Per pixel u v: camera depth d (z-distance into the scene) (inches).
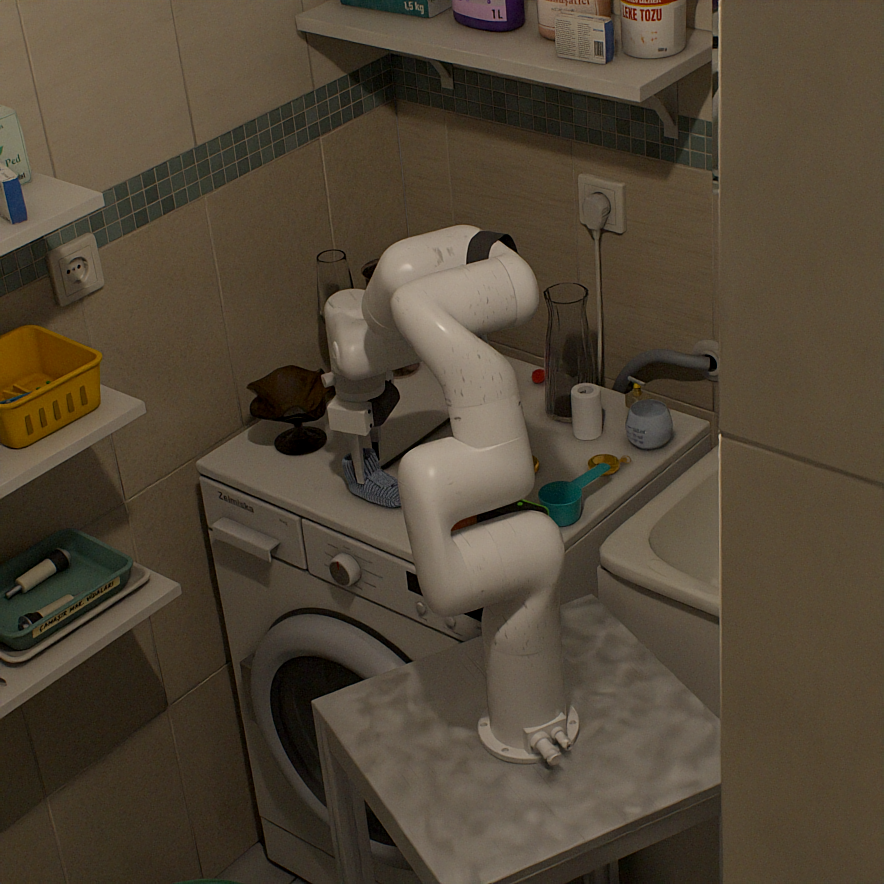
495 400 80.41
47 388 91.58
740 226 41.48
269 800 122.49
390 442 109.32
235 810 125.83
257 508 107.12
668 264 109.05
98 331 103.46
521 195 114.25
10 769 107.98
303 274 115.57
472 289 81.64
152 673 115.19
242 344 112.99
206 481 109.38
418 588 100.40
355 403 99.88
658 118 104.59
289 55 109.09
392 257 85.33
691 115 102.96
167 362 108.39
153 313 106.38
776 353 42.48
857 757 46.87
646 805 84.12
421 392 114.10
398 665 104.07
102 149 99.96
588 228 111.87
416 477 80.17
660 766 86.25
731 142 40.59
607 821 83.44
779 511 44.70
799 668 46.74
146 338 106.51
